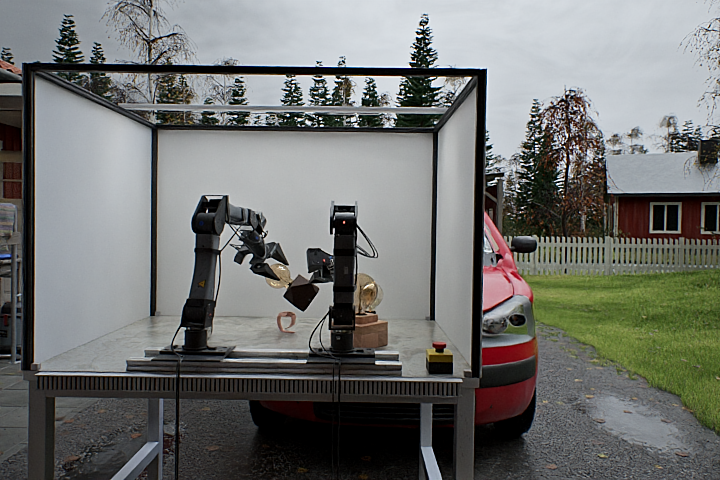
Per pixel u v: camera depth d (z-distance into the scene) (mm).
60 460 2795
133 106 2133
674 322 6737
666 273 13422
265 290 2503
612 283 11371
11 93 5516
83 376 1527
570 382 4330
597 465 2824
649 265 13432
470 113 1727
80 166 1859
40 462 1575
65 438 3077
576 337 6049
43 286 1654
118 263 2159
